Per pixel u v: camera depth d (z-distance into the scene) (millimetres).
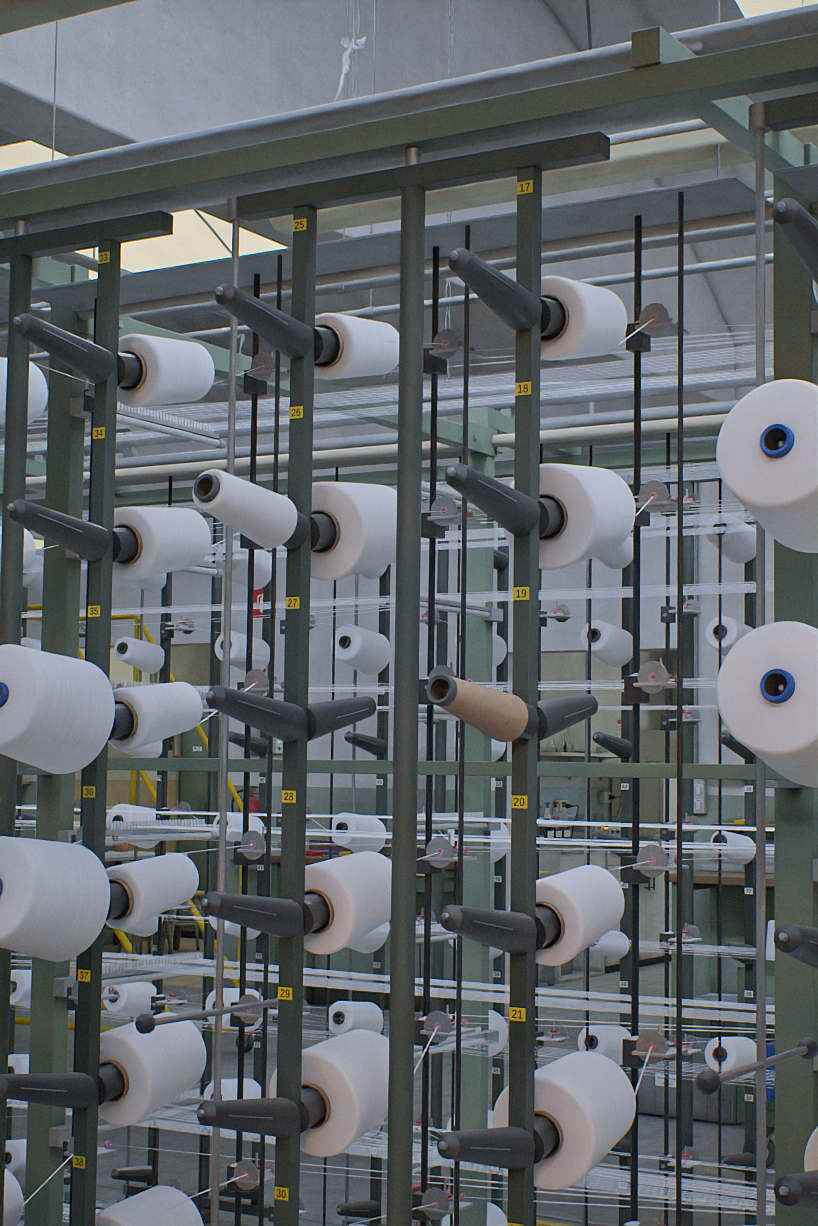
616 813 14794
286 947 2591
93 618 2815
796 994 2730
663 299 9596
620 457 5257
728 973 10161
